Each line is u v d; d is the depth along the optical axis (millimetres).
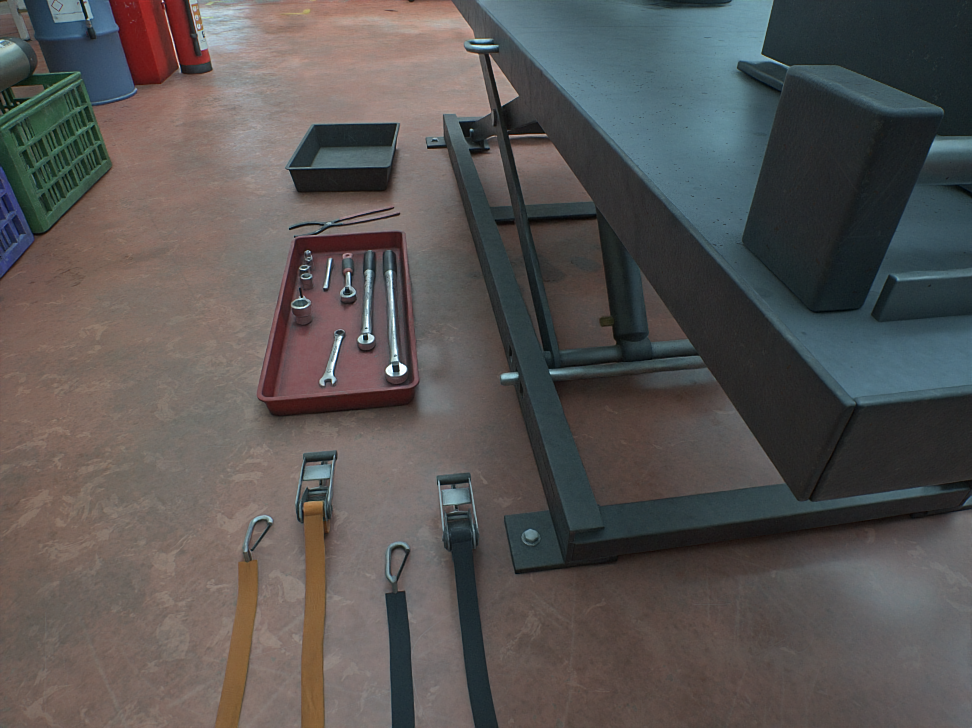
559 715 665
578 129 475
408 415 1045
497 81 2828
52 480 923
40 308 1304
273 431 1012
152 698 673
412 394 1054
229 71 3009
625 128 437
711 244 293
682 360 1073
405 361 1155
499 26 764
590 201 1750
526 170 1936
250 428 1017
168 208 1711
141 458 962
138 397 1077
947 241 303
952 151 242
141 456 965
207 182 1860
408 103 2533
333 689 686
